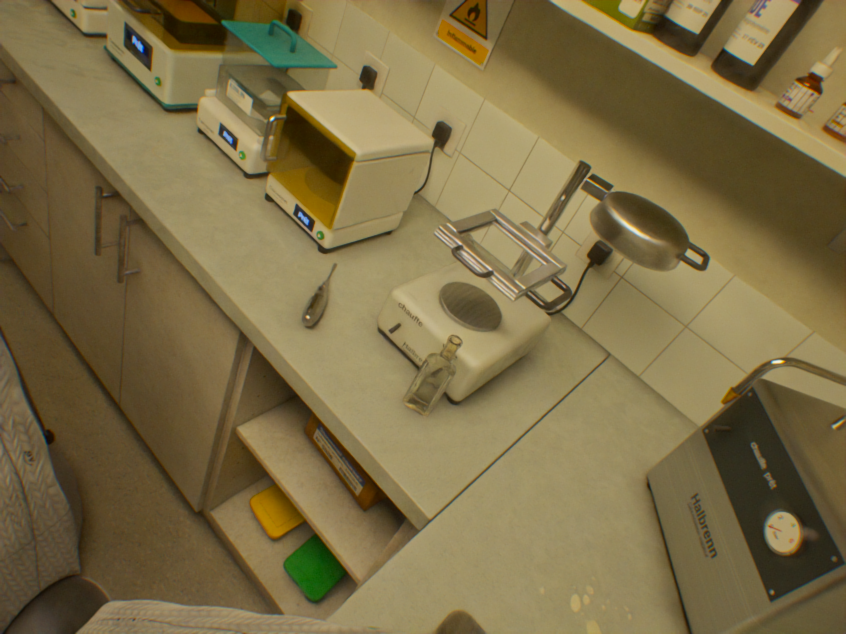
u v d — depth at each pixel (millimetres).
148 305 1197
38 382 1639
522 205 1203
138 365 1337
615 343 1162
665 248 802
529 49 1100
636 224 803
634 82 997
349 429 795
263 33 1105
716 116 933
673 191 1010
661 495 879
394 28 1284
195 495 1355
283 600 1300
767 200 923
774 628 657
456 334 873
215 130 1159
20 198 1516
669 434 1053
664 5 816
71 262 1415
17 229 1614
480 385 917
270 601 1424
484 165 1233
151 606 513
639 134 1018
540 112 1124
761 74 773
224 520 1382
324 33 1412
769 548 671
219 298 916
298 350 865
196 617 483
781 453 698
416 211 1308
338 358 884
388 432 815
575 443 942
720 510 761
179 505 1535
